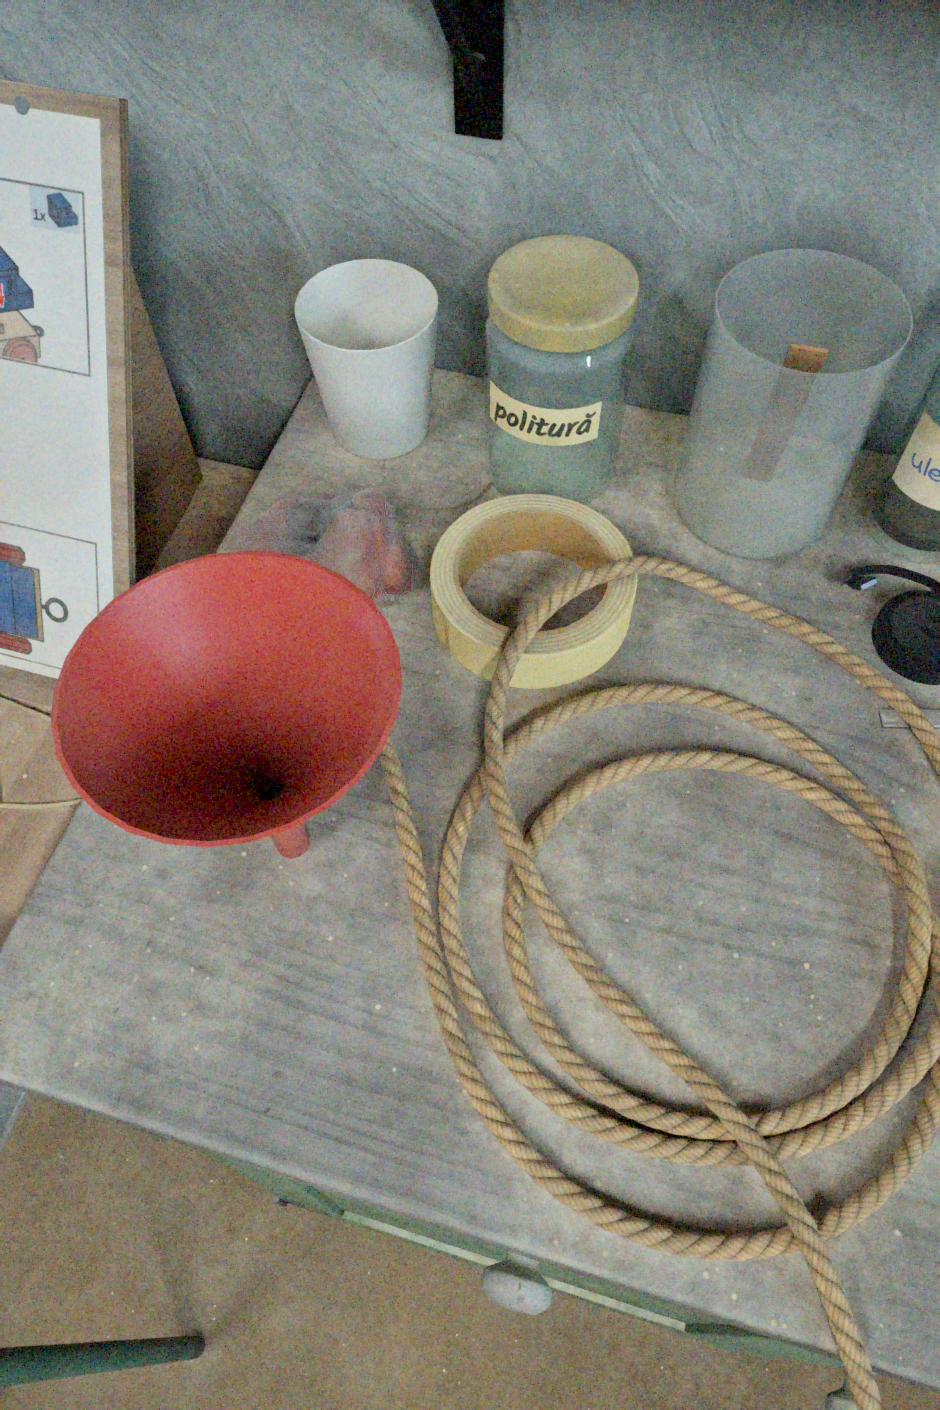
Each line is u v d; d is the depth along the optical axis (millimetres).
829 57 427
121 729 363
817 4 412
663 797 472
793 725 491
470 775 479
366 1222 1019
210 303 639
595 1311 1101
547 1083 398
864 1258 373
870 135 448
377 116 505
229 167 553
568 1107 393
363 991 426
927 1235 376
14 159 481
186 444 679
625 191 501
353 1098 404
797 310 528
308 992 426
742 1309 365
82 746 343
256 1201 1161
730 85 447
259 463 757
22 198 488
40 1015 423
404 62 479
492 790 457
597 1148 393
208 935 440
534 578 540
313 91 504
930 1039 398
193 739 390
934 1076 398
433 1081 407
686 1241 368
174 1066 411
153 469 645
